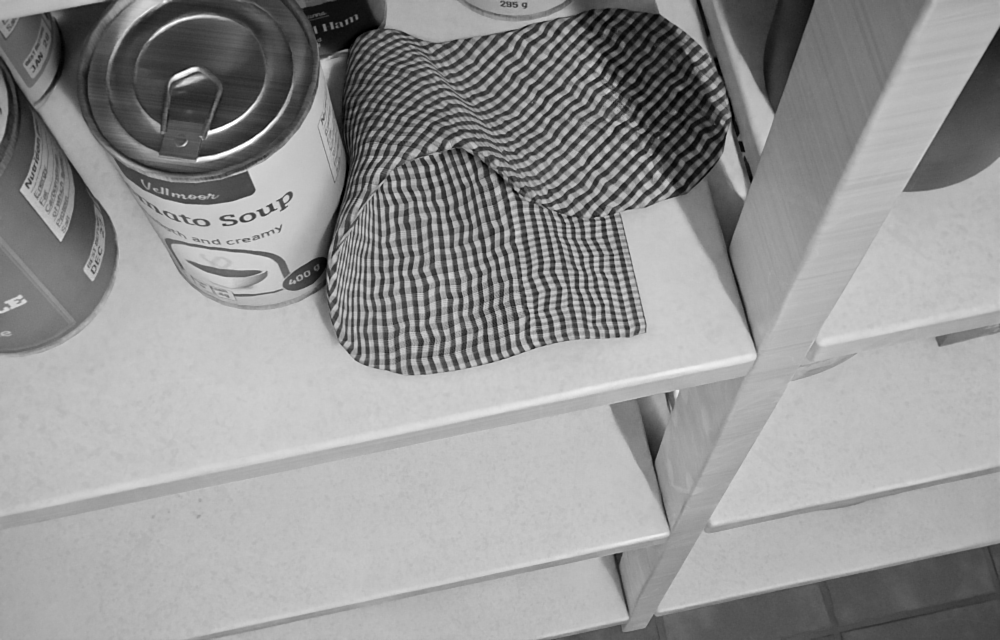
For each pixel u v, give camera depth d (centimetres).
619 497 80.9
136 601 79.4
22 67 51.6
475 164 51.2
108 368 50.2
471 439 82.2
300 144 42.1
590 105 52.8
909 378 82.9
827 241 40.7
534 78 53.4
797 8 47.4
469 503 80.9
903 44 30.6
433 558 79.9
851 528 114.2
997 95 45.1
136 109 41.7
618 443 81.9
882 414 82.2
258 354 50.3
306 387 49.8
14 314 47.1
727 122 53.1
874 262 51.0
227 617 79.0
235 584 79.6
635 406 82.7
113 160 42.2
